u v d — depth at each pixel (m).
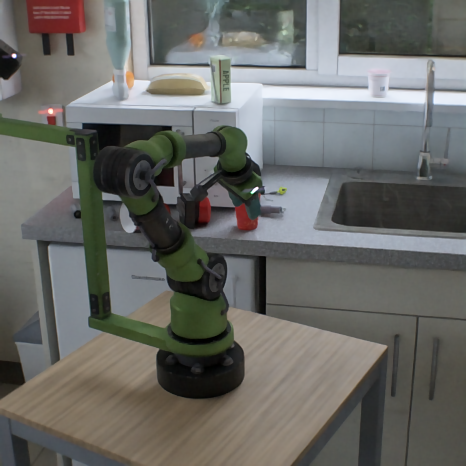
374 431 1.689
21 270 2.835
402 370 2.000
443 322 1.931
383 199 2.329
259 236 1.939
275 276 1.983
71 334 2.161
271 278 1.987
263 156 2.492
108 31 2.071
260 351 1.639
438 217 2.310
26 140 2.649
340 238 1.919
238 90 2.227
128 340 1.690
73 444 1.385
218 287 1.472
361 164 2.434
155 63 2.643
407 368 1.995
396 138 2.383
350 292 1.955
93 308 1.586
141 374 1.563
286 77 2.537
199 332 1.467
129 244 1.993
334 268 1.942
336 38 2.439
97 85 2.527
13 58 1.547
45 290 2.164
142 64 2.623
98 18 2.449
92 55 2.495
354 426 2.088
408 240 1.900
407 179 2.329
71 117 2.095
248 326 1.740
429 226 2.323
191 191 1.555
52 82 2.556
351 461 2.129
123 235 1.988
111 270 2.063
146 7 2.576
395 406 2.041
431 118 2.073
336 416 1.453
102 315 1.585
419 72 2.421
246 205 1.590
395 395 1.986
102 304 1.579
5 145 2.673
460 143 2.347
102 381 1.541
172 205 2.157
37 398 1.488
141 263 2.037
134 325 1.564
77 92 2.550
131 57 2.618
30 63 2.549
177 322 1.477
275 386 1.516
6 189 2.732
